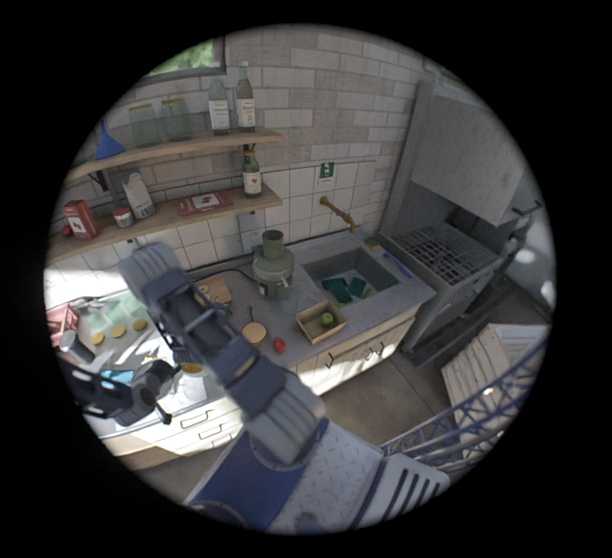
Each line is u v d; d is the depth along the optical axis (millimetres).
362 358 1432
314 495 422
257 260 1026
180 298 382
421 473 405
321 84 919
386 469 418
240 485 403
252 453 450
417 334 1659
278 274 1013
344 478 448
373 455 483
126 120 683
